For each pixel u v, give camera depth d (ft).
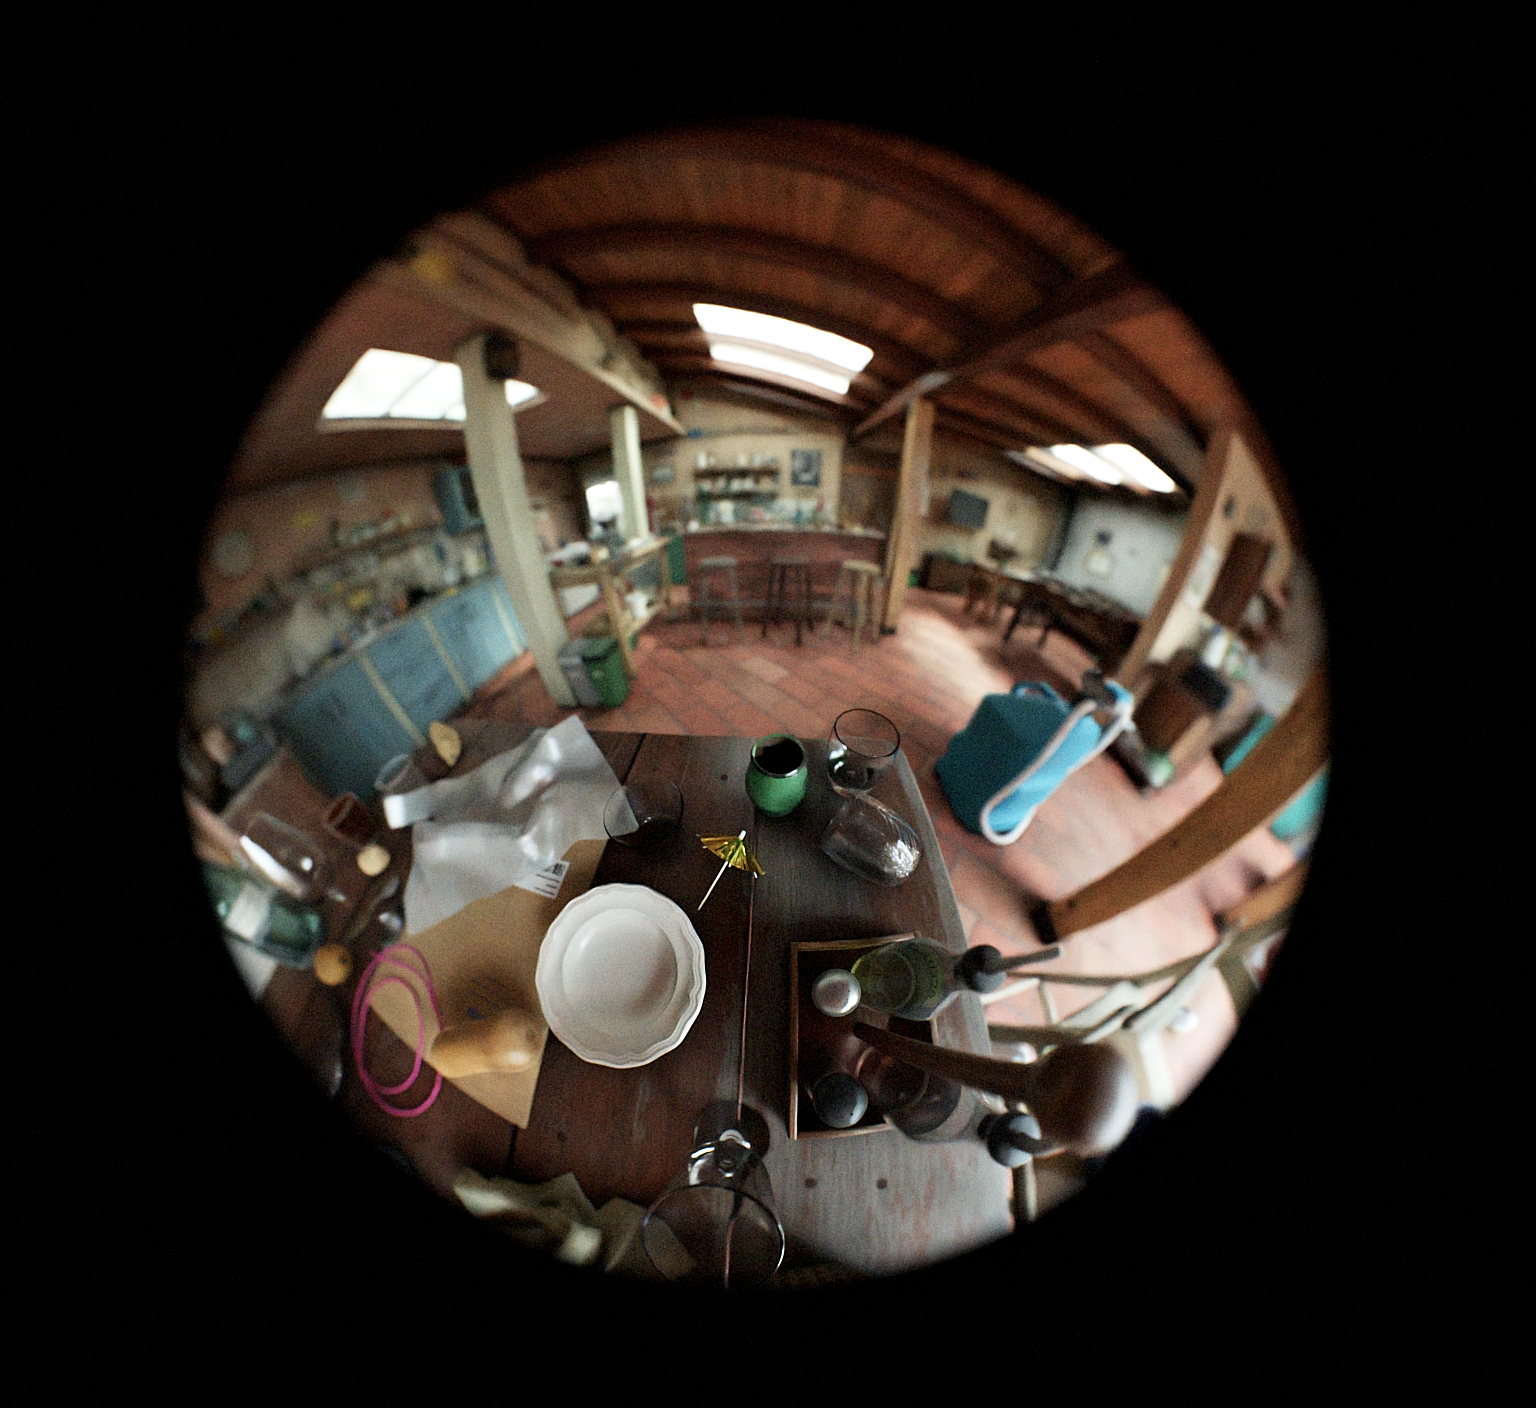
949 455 9.690
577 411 5.320
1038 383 2.535
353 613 3.147
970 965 0.288
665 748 1.494
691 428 10.069
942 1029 0.483
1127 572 6.639
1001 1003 1.603
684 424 9.933
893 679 6.544
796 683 6.423
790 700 5.934
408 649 4.052
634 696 6.127
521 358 2.279
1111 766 3.804
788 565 6.761
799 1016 0.570
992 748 2.970
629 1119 0.312
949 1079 0.169
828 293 2.557
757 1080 0.439
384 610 3.866
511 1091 0.274
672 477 11.557
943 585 12.936
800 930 0.807
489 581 6.367
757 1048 0.515
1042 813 3.371
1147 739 3.517
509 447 2.802
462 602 5.490
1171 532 3.940
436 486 4.540
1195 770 2.944
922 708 5.658
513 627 7.599
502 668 7.411
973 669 6.998
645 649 7.922
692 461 11.096
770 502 12.124
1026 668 7.166
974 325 1.936
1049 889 2.433
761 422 9.869
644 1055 0.428
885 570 13.949
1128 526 5.944
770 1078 0.443
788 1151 0.265
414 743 4.270
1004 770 2.745
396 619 4.094
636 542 7.063
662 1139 0.279
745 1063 0.479
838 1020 0.550
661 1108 0.355
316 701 1.947
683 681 6.552
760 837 1.098
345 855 0.645
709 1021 0.578
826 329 3.464
